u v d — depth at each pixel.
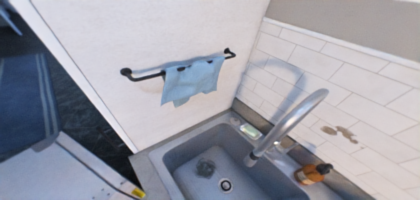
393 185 0.451
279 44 0.526
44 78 2.209
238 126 0.810
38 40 3.105
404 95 0.352
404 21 0.312
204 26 0.410
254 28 0.543
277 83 0.603
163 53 0.392
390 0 0.313
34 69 2.345
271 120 0.722
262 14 0.517
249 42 0.583
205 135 0.807
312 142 0.601
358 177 0.521
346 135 0.489
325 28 0.416
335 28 0.400
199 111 0.725
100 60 0.314
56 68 2.434
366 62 0.376
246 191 0.816
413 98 0.343
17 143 1.442
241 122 0.835
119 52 0.326
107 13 0.269
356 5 0.353
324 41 0.423
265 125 0.755
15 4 0.205
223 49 0.521
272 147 0.668
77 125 1.669
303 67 0.498
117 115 0.442
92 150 1.473
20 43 2.929
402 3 0.304
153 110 0.521
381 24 0.337
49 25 0.237
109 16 0.274
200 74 0.429
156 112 0.538
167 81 0.366
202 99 0.666
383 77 0.365
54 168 0.605
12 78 2.133
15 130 1.540
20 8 0.210
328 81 0.460
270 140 0.371
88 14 0.255
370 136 0.440
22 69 2.313
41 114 1.723
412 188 0.419
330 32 0.412
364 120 0.434
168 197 0.528
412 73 0.328
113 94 0.387
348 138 0.488
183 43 0.407
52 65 2.485
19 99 1.856
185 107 0.628
